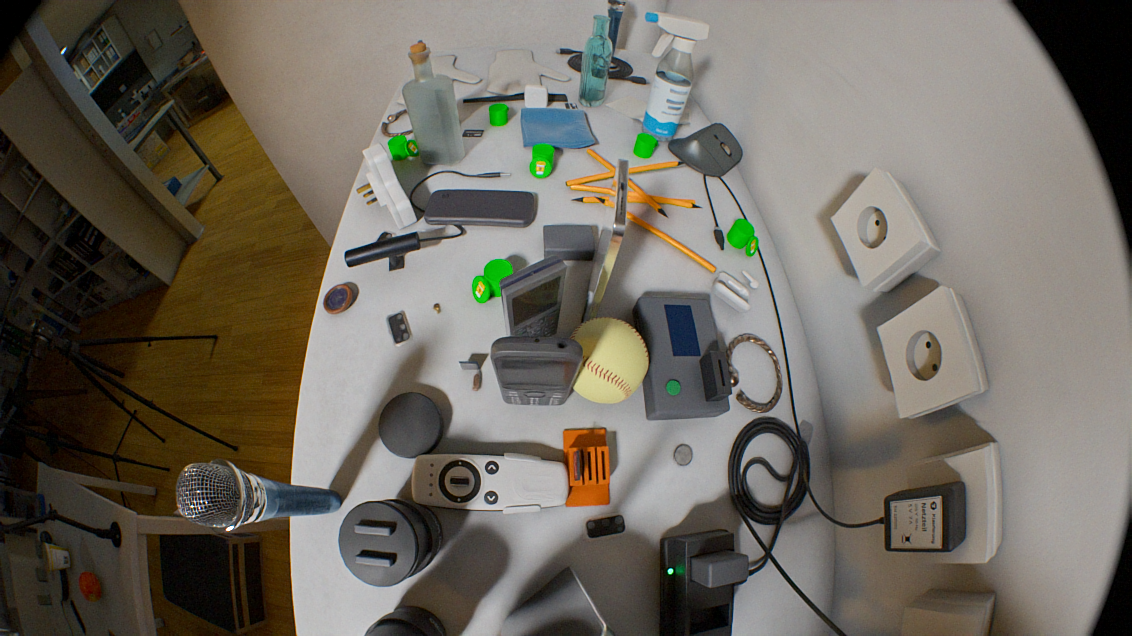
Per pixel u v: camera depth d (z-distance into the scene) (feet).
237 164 6.037
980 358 0.368
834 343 1.000
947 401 0.431
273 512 0.655
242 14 1.107
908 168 0.490
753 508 0.967
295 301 4.628
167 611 3.075
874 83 0.462
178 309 4.733
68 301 4.067
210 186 5.880
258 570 3.383
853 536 0.834
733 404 1.087
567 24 1.837
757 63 0.993
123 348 4.552
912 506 0.455
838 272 0.932
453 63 1.797
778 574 0.907
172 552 2.862
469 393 1.108
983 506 0.281
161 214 4.211
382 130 1.518
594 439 1.048
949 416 0.489
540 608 0.767
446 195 1.307
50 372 4.511
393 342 1.161
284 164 2.873
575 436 1.052
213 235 5.256
